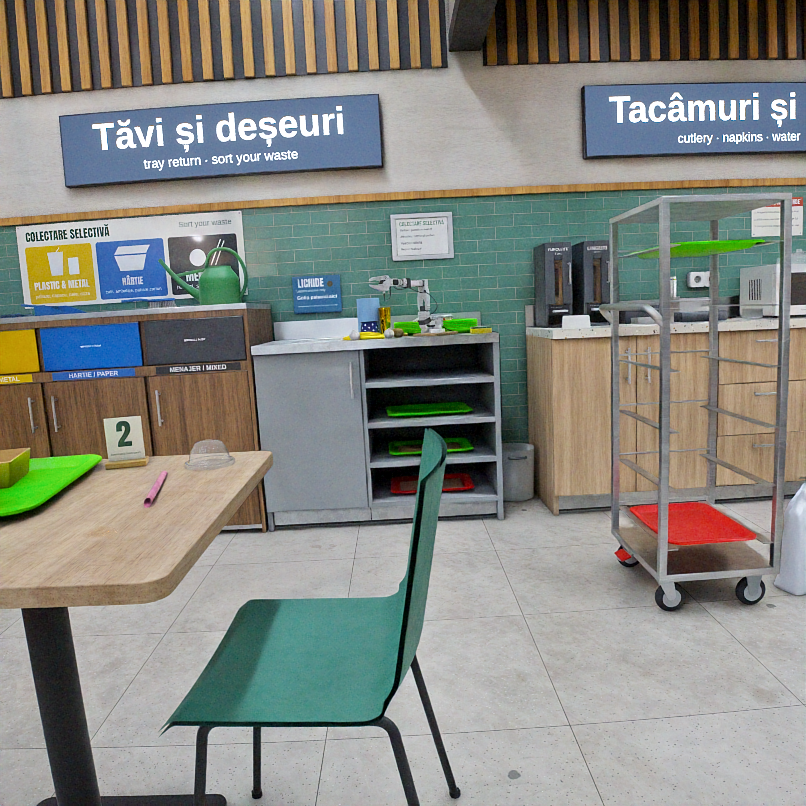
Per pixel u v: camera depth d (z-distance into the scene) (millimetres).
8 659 2003
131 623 2231
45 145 3422
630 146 3420
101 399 3025
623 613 2123
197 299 3340
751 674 1720
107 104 3396
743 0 3354
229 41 3327
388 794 1367
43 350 2992
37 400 3021
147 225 3484
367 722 906
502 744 1511
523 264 3550
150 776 1450
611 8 3328
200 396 3030
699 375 3048
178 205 3463
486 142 3457
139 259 3511
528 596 2295
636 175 3493
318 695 977
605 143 3416
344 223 3504
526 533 2937
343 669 1055
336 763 1474
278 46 3362
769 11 3337
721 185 3487
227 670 1065
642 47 3387
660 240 1907
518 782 1381
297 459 3080
